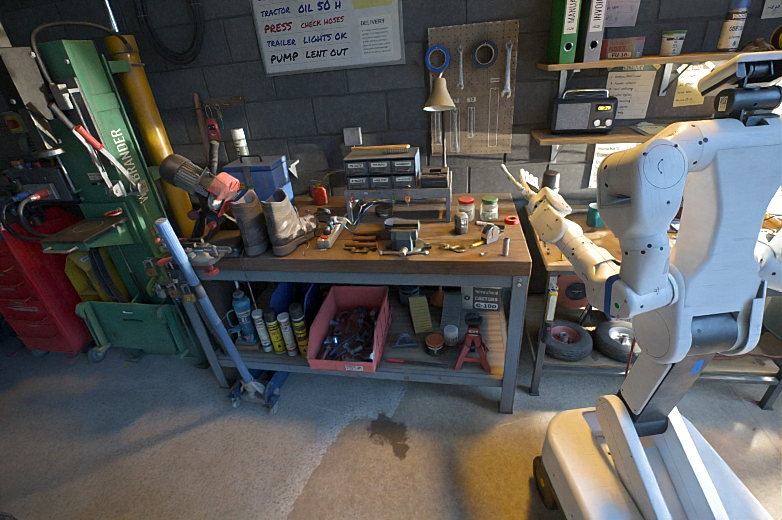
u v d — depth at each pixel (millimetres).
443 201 1950
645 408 1050
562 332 1847
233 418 1896
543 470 1335
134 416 1956
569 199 1973
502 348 1864
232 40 1861
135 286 2093
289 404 1946
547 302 1542
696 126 699
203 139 2087
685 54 1466
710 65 1564
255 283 2657
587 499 1074
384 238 1628
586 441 1231
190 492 1573
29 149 1862
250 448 1738
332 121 1981
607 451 1353
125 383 2175
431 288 2414
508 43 1638
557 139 1611
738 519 984
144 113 1875
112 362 2348
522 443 1642
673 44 1395
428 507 1445
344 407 1900
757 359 1669
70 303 2202
